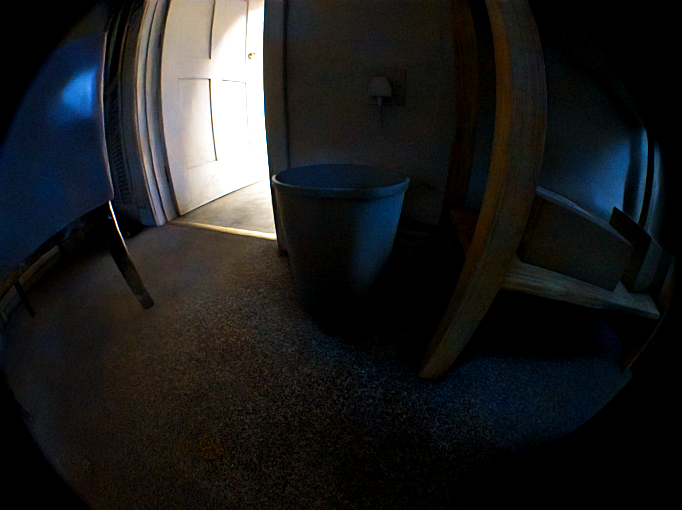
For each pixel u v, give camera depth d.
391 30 0.258
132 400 0.222
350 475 0.183
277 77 0.377
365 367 0.335
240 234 0.767
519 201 0.136
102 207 0.271
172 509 0.083
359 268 0.336
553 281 0.170
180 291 0.492
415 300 0.468
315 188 0.258
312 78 0.375
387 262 0.381
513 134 0.111
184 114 0.801
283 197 0.304
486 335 0.361
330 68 0.351
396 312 0.440
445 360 0.267
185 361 0.323
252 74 1.088
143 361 0.300
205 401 0.264
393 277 0.542
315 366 0.339
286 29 0.307
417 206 0.462
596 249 0.130
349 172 0.446
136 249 0.702
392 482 0.168
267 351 0.362
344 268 0.331
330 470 0.191
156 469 0.134
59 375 0.163
